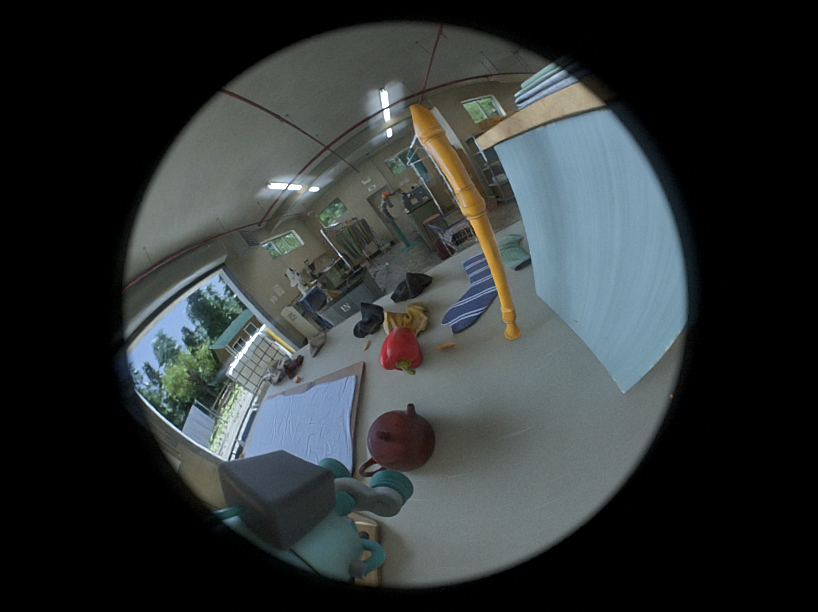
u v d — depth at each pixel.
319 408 0.352
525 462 0.101
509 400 0.171
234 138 0.636
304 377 0.547
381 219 5.731
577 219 0.090
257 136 0.900
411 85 1.383
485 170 2.993
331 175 3.917
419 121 0.085
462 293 0.393
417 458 0.150
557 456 0.083
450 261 0.551
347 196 5.057
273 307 3.044
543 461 0.089
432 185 4.960
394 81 1.165
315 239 5.767
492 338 0.258
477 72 1.060
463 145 2.666
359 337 0.510
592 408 0.089
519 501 0.068
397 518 0.104
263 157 1.351
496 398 0.184
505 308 0.202
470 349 0.270
